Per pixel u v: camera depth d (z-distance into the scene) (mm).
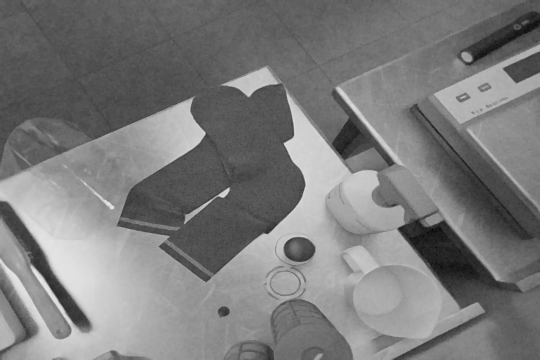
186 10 1733
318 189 669
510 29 690
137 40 1707
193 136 688
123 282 641
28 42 1706
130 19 1725
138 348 622
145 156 681
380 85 704
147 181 670
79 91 1663
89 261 648
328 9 1730
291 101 699
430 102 630
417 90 702
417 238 1501
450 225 658
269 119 687
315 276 641
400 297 632
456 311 576
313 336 428
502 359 444
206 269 642
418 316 560
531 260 645
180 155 681
